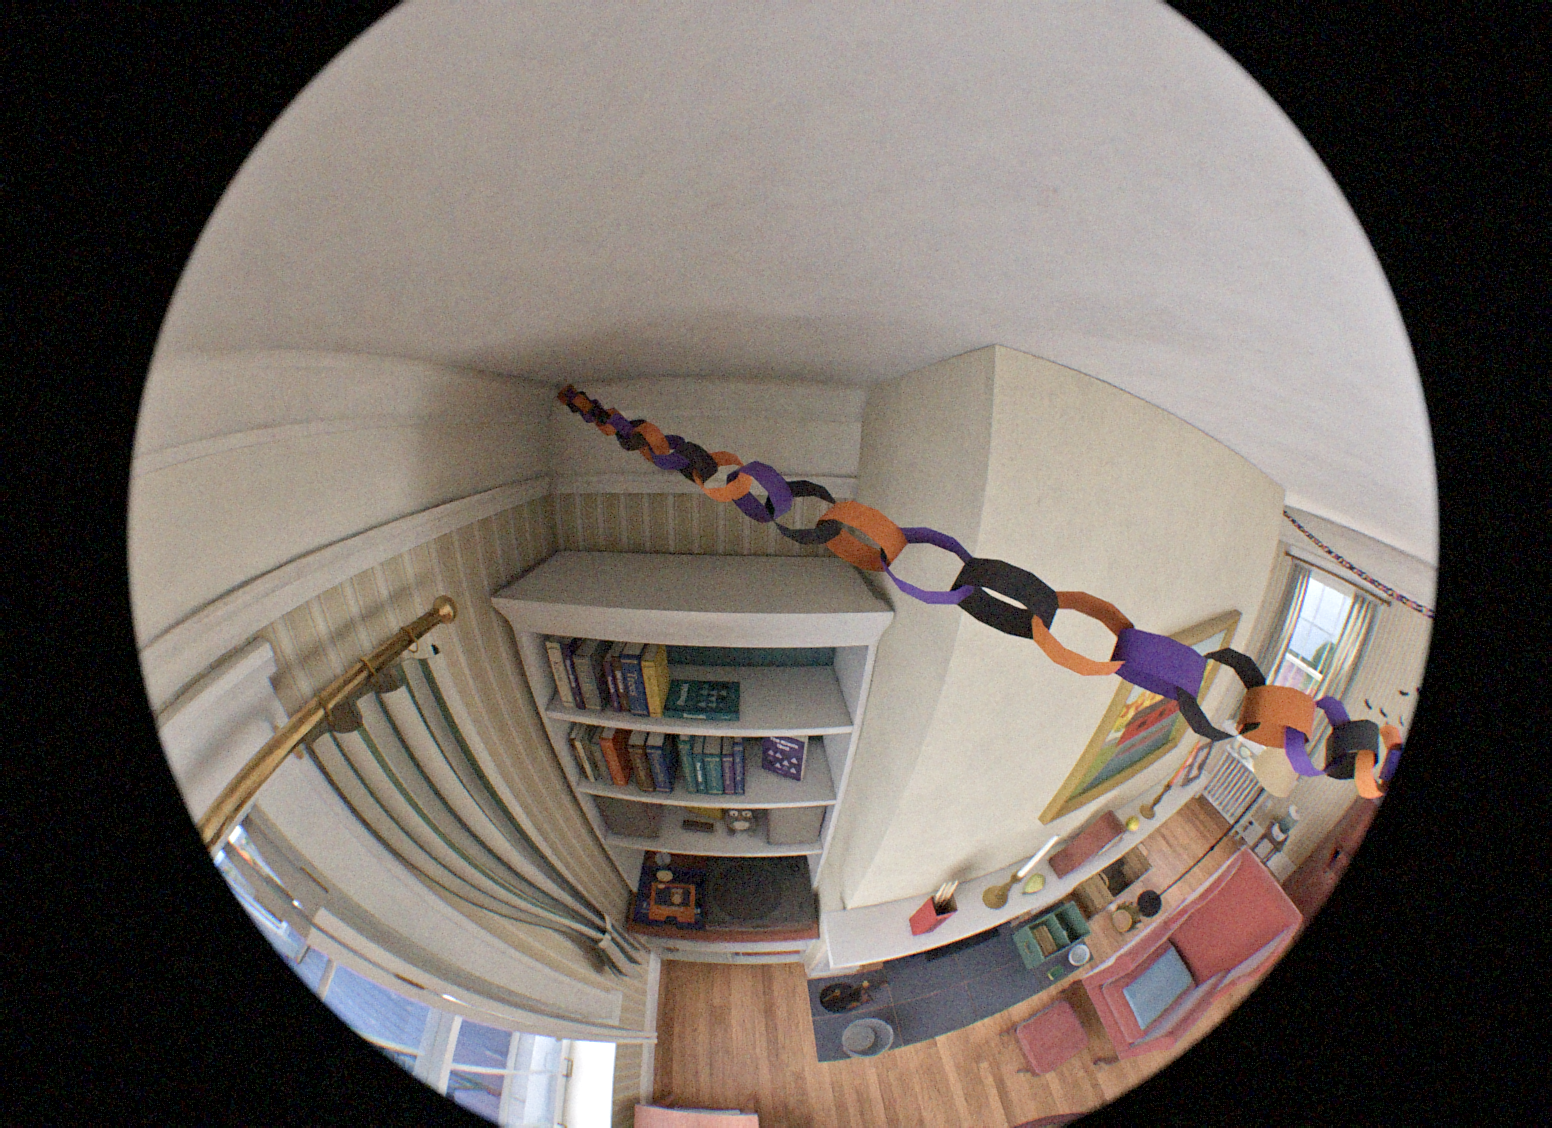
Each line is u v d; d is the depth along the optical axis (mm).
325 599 215
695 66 50
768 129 88
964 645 445
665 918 924
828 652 1021
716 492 320
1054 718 520
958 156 88
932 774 518
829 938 600
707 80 58
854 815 773
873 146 94
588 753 827
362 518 289
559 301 261
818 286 267
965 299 247
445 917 200
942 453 493
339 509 245
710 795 865
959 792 547
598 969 553
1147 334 183
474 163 64
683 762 825
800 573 827
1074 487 398
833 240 186
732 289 279
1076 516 410
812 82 60
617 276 230
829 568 866
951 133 75
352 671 198
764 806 854
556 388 744
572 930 476
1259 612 1296
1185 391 261
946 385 468
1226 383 177
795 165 113
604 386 759
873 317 334
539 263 180
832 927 636
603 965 592
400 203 60
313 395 161
